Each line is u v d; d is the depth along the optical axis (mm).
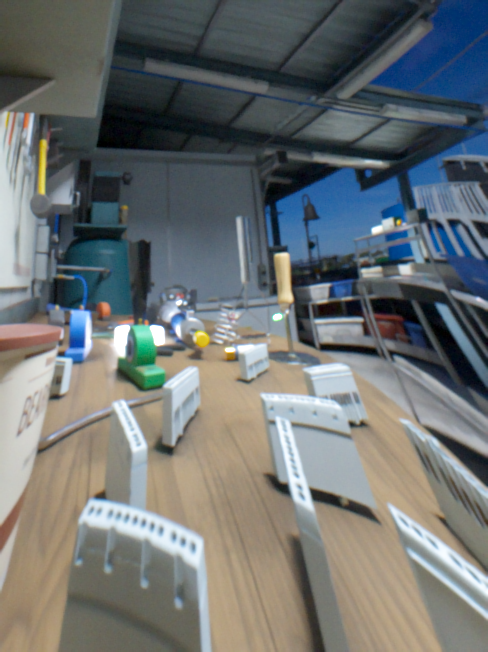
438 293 4065
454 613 319
